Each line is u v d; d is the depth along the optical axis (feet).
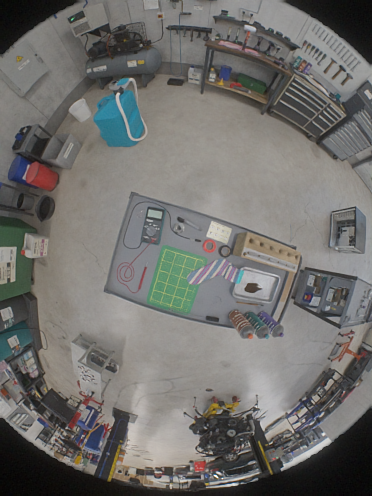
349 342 4.054
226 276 2.065
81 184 4.984
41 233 4.910
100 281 4.849
